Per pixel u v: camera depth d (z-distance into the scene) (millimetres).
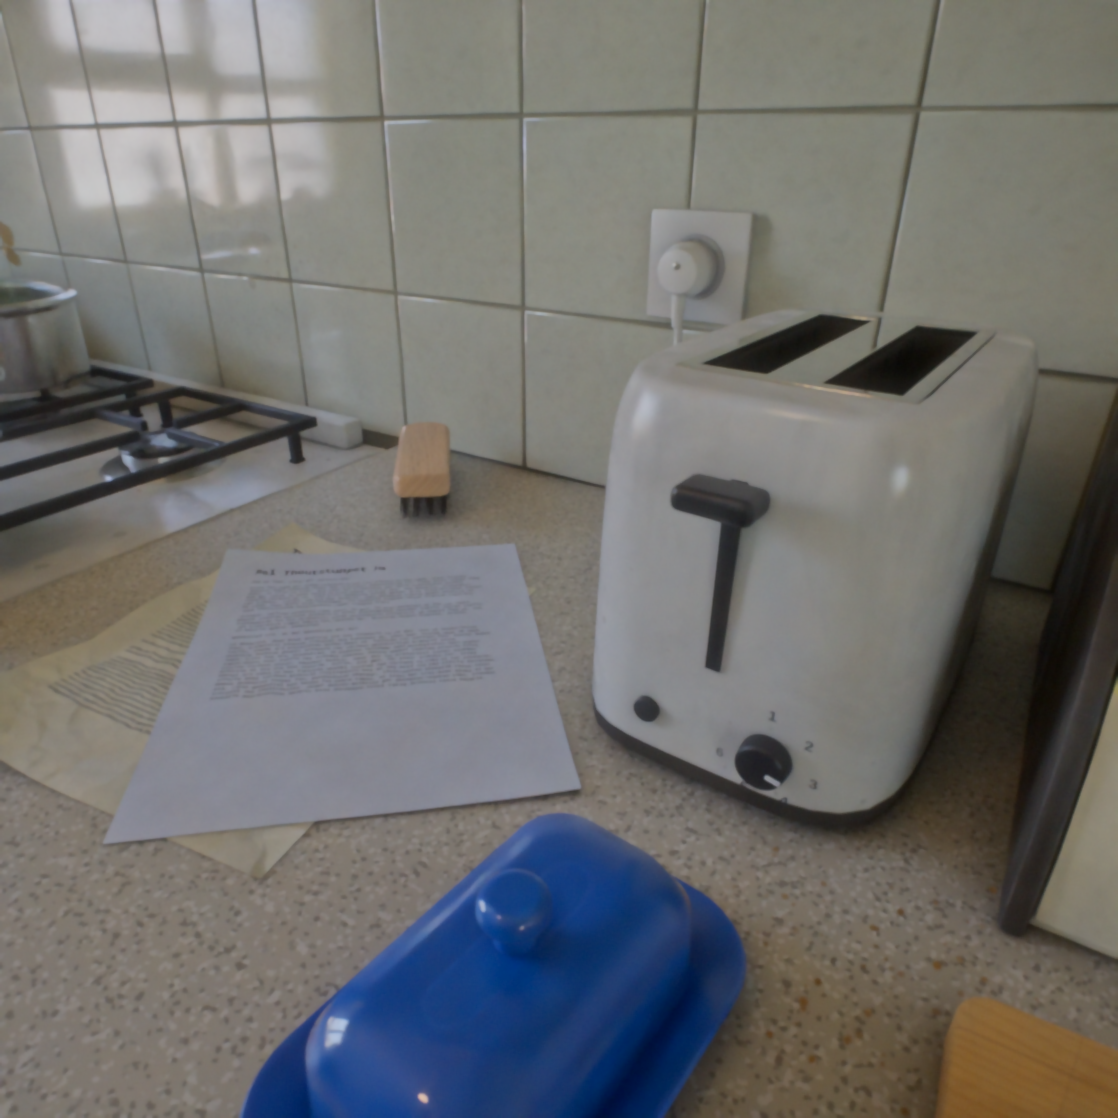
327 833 356
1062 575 477
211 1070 262
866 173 520
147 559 595
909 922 317
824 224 546
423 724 424
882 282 540
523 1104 208
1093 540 370
